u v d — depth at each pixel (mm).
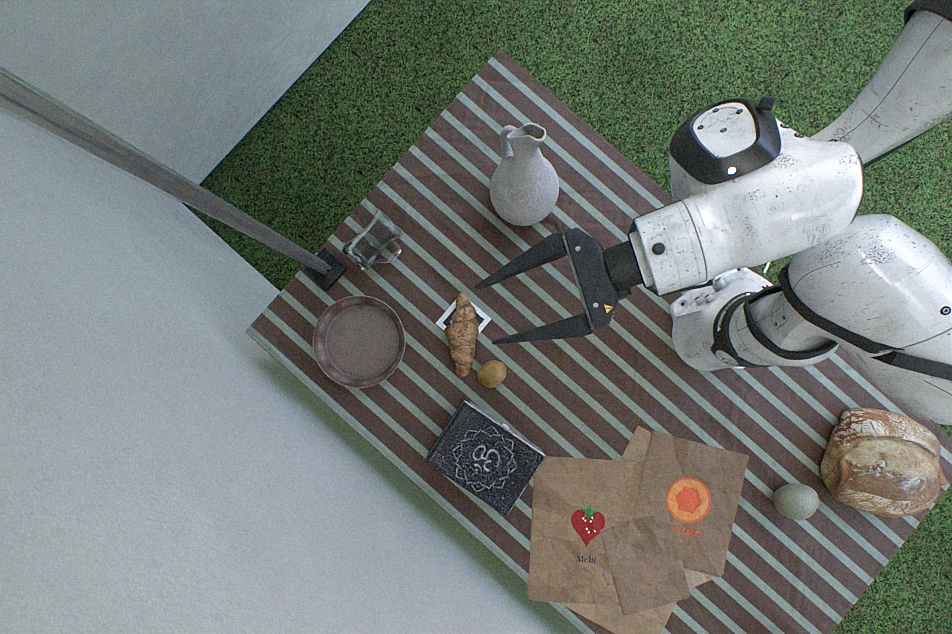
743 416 726
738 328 568
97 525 321
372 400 720
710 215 341
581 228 736
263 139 1473
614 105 1491
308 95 1481
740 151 334
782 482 722
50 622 252
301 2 1275
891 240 351
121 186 1088
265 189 1466
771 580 716
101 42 951
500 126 741
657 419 724
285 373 859
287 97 1480
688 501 716
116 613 282
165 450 437
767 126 333
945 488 725
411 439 719
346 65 1486
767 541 718
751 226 326
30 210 640
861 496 658
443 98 1485
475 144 740
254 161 1470
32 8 825
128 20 962
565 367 726
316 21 1365
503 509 650
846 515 721
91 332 507
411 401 721
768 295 549
